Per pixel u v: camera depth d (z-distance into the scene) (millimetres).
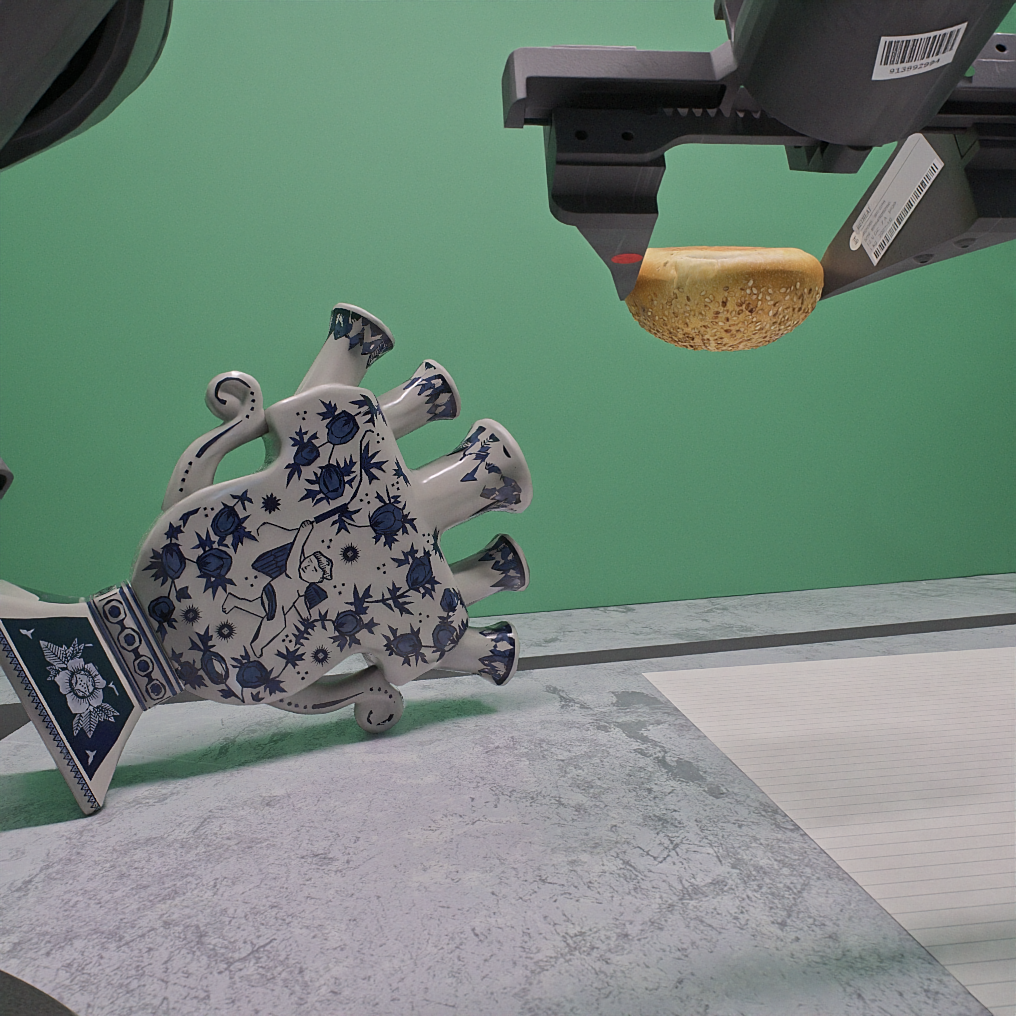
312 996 183
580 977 184
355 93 698
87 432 662
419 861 247
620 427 746
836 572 789
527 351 729
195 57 674
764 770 307
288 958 198
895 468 800
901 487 801
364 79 700
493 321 723
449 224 715
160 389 672
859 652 501
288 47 688
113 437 666
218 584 334
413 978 187
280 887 235
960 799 270
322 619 355
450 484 387
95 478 663
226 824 284
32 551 655
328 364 366
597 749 343
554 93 205
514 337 727
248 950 203
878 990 174
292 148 689
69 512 660
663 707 402
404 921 213
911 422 802
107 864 257
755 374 771
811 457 783
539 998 178
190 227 675
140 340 669
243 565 339
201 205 676
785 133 208
